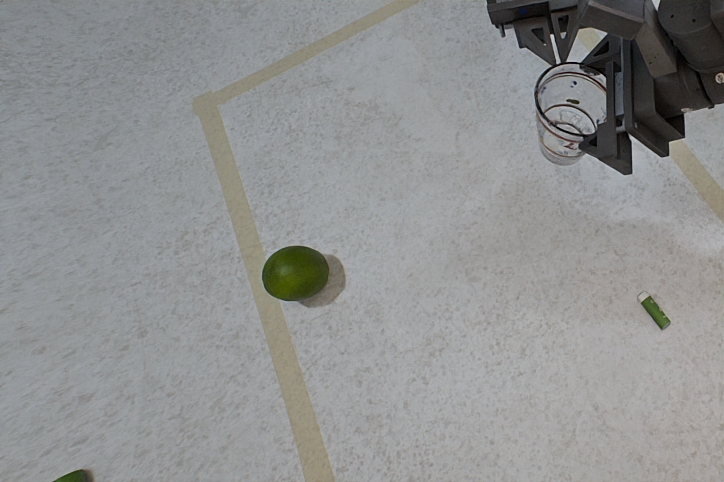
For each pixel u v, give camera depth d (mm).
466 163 771
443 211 743
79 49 909
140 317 715
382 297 699
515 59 841
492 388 642
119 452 652
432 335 674
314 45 885
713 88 424
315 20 909
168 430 655
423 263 714
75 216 784
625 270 688
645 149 758
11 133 845
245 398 660
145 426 660
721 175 732
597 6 352
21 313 731
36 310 731
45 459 660
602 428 615
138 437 656
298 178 783
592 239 709
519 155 770
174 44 908
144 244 758
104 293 733
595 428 615
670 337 650
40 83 882
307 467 622
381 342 675
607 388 632
